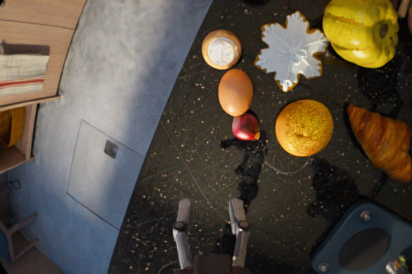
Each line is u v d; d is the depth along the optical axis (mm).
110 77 1326
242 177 348
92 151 1466
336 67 289
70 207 1638
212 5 302
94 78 1348
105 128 1407
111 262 450
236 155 342
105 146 1436
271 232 360
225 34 278
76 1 1127
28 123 1444
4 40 788
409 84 269
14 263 1607
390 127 254
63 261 1871
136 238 415
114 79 1322
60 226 1732
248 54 309
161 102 1300
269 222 356
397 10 249
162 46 1229
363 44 205
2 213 1797
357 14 195
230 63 296
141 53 1259
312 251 355
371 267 323
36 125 1529
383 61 219
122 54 1281
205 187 363
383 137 254
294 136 287
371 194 315
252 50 306
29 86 1054
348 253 323
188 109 341
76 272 1864
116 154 1431
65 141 1500
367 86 286
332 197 329
